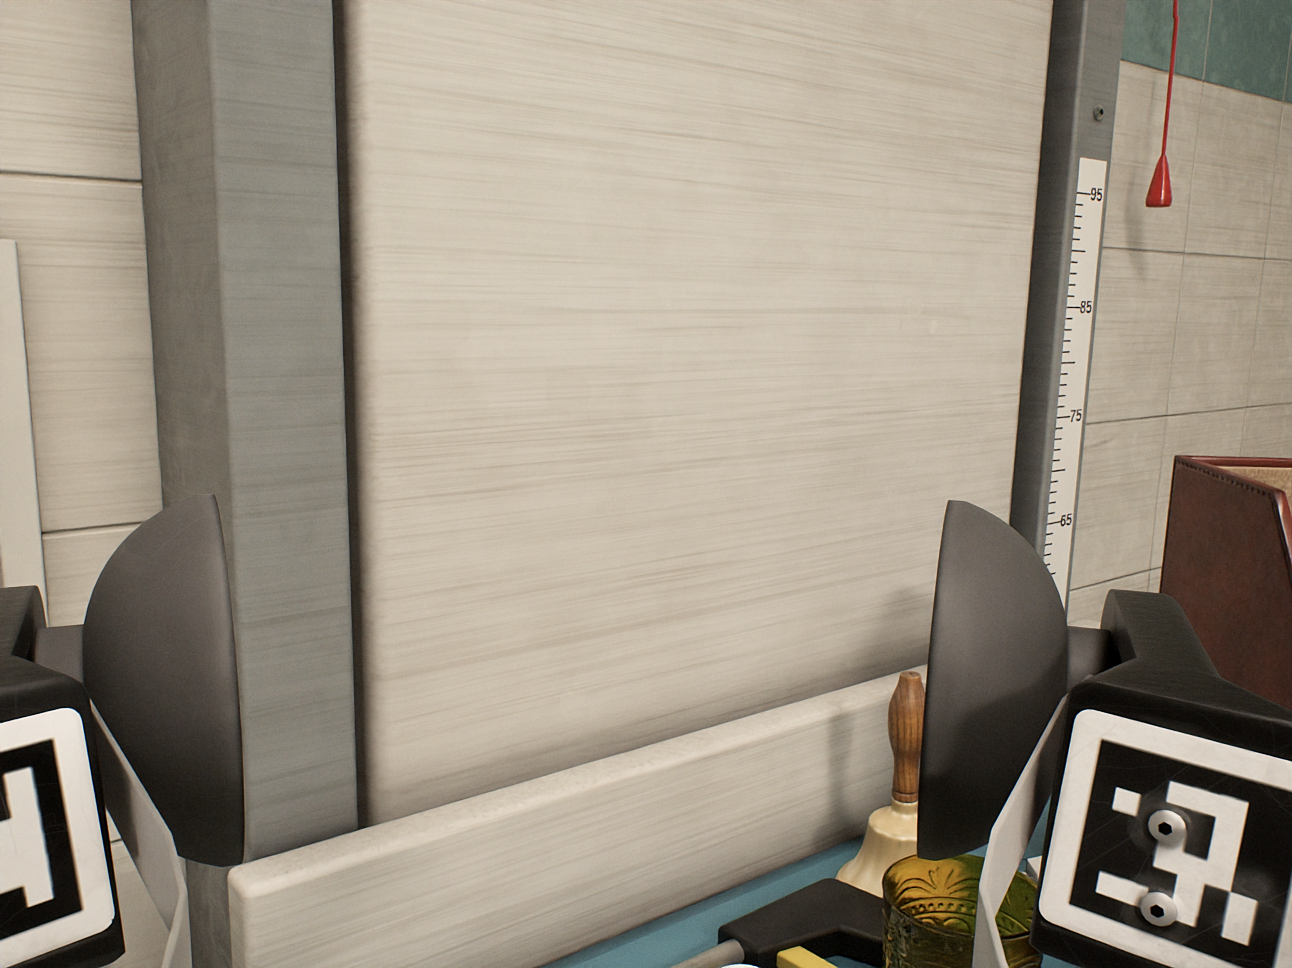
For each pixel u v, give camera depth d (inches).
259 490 21.60
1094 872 3.36
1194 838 3.20
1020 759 4.05
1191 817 3.21
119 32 23.41
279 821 22.97
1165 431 52.85
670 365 28.05
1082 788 3.39
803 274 30.36
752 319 29.49
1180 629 3.94
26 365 22.81
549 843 25.64
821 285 30.85
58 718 3.22
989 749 3.98
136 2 22.97
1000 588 4.12
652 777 27.27
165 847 2.92
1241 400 56.99
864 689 32.73
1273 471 22.96
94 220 23.70
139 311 24.53
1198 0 48.47
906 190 32.33
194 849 4.08
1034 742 4.08
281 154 20.82
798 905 26.49
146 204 23.89
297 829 23.25
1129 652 3.82
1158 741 3.27
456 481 24.87
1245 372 56.75
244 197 20.54
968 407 35.79
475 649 25.90
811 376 31.19
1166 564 23.45
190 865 26.65
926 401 34.45
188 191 21.51
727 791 28.98
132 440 24.87
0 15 22.09
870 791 32.68
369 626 24.37
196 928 26.80
